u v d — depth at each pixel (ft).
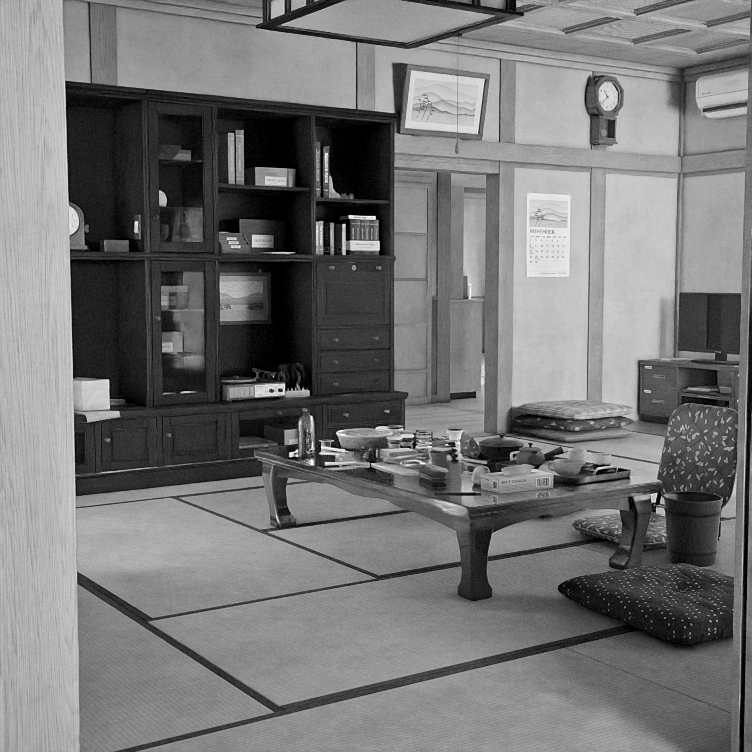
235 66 22.460
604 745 9.050
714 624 11.544
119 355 21.410
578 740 9.144
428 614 12.522
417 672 10.694
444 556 15.115
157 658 11.101
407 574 14.196
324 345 22.320
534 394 27.366
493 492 13.561
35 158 4.996
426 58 24.948
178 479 20.309
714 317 27.939
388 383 23.239
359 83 24.006
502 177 26.303
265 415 21.279
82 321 21.039
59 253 5.082
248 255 21.234
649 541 15.255
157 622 12.253
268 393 21.515
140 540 16.060
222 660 11.036
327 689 10.257
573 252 27.734
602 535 15.779
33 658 5.149
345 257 22.404
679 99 29.363
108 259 19.790
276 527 16.848
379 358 23.057
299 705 9.878
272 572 14.304
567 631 11.932
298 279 22.494
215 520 17.365
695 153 29.149
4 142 4.919
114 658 11.108
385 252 23.173
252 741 9.121
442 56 25.180
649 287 29.259
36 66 4.972
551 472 14.810
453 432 17.339
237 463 20.936
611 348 28.670
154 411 19.988
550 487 13.811
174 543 15.873
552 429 25.939
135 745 9.061
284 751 8.929
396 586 13.652
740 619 8.317
